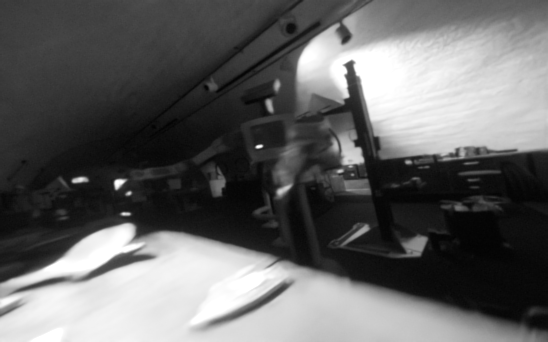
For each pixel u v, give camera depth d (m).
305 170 0.308
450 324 0.149
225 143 0.950
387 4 1.791
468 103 2.664
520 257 1.202
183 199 7.194
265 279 0.237
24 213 1.057
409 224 2.013
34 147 2.562
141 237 0.537
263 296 0.206
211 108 3.866
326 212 2.983
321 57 2.466
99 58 1.544
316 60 2.522
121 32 1.382
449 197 2.945
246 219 3.207
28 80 1.303
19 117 1.624
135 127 4.408
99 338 0.181
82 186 9.149
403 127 3.248
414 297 0.955
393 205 2.882
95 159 7.629
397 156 3.544
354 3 1.768
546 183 2.538
